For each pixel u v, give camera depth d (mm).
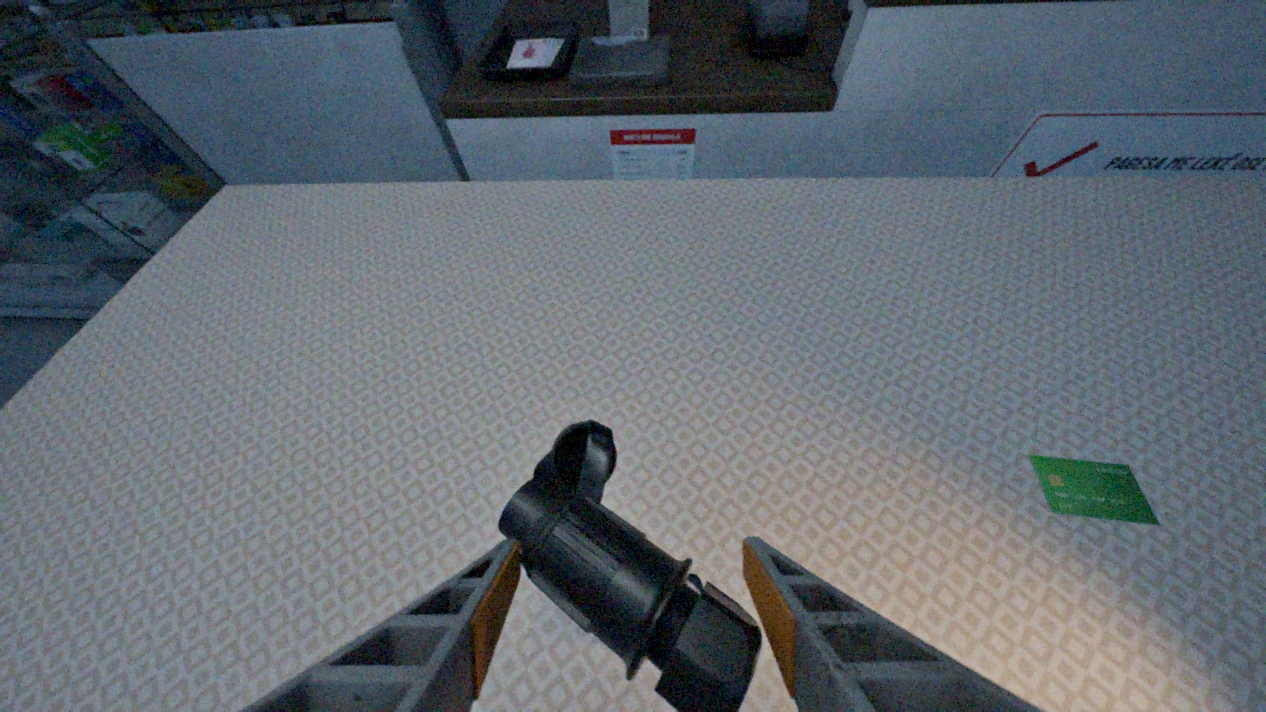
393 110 1137
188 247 629
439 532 371
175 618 343
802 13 665
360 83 1081
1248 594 308
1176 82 580
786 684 88
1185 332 440
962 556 335
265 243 623
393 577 352
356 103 1128
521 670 311
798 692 84
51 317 1770
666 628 102
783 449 395
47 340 1716
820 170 744
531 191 656
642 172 778
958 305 479
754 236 566
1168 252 506
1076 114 627
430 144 1217
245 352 503
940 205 579
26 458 438
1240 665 286
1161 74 573
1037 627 306
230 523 386
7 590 363
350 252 598
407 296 541
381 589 347
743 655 96
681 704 97
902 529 349
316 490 399
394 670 71
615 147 739
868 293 497
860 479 375
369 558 362
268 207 676
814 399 423
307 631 333
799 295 502
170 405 466
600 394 441
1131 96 600
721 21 821
